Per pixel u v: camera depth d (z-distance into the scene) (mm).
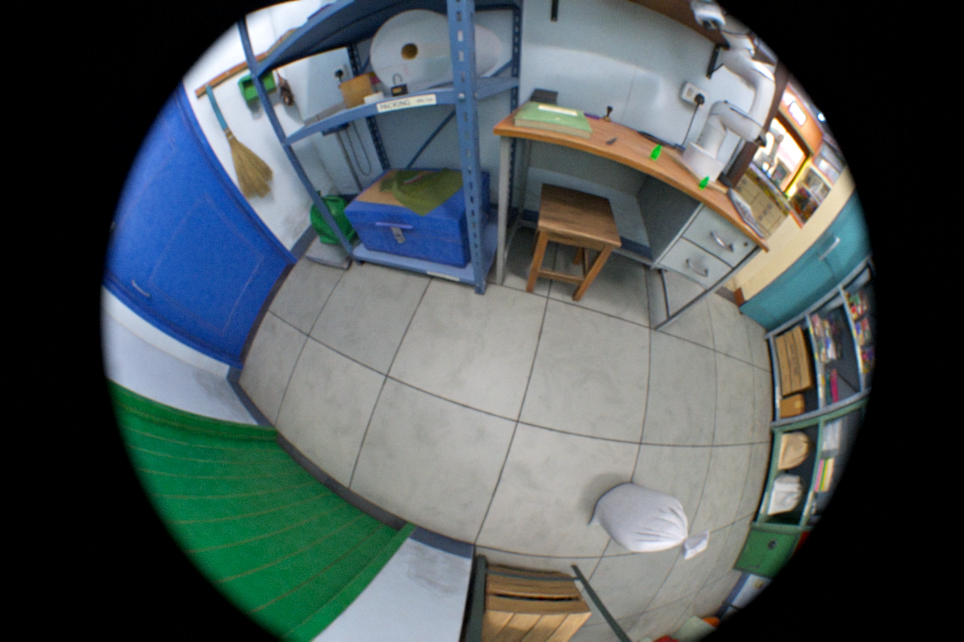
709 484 547
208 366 565
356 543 382
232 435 418
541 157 835
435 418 819
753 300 849
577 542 547
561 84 509
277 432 717
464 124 372
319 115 380
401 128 844
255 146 514
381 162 1023
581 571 459
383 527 553
